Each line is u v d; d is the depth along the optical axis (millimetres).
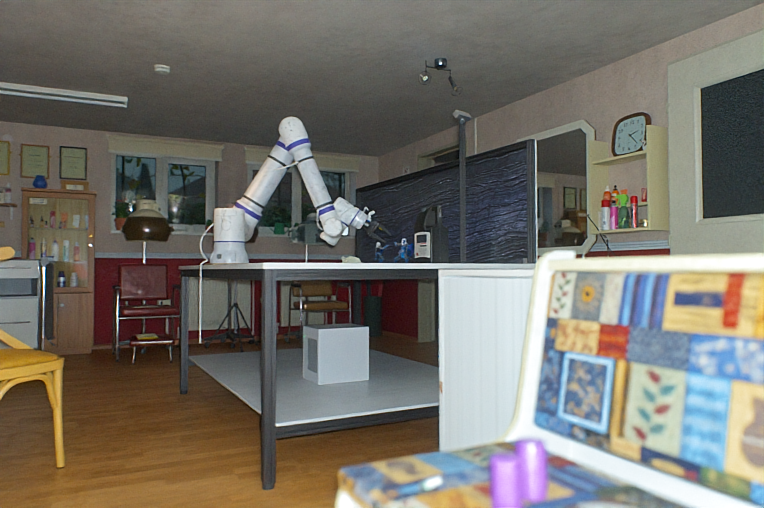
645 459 956
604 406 1046
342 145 6625
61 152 5737
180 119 5467
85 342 5479
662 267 991
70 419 3083
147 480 2186
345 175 7327
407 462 1036
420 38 3563
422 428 2894
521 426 1204
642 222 3568
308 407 2354
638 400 985
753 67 3057
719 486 843
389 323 6976
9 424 2985
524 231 2775
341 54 3825
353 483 955
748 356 837
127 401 3503
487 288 1576
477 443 1609
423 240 3103
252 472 2270
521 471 793
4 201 5427
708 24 3368
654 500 855
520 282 1454
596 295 1114
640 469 1099
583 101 4231
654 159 3545
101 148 5909
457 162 3228
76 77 4271
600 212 3939
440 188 3416
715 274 914
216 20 3300
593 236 3986
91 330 5504
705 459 865
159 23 3339
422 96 4757
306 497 2020
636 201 3640
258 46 3686
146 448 2579
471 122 5494
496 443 1152
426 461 1039
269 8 3150
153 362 4982
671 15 3247
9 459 2432
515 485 781
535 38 3567
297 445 2618
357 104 4983
